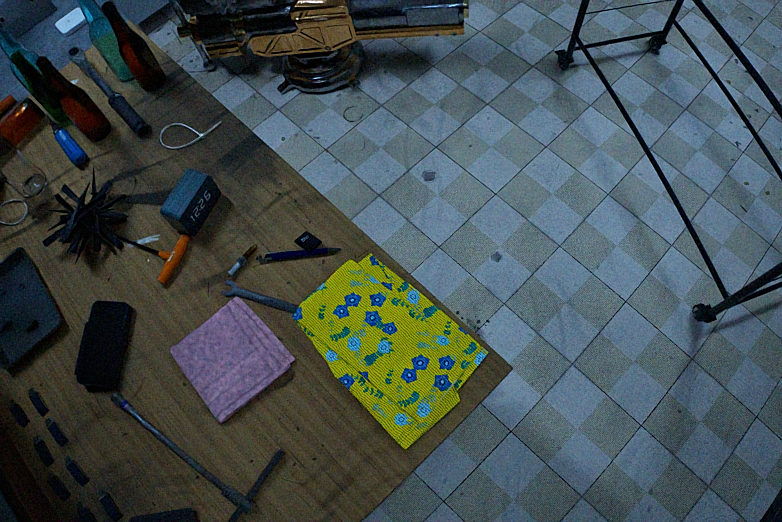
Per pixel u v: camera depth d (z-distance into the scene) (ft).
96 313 2.837
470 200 6.421
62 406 2.702
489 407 5.470
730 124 6.736
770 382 5.369
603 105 6.911
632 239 6.130
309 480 2.522
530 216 6.304
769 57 7.222
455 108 6.971
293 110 7.084
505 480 5.173
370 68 7.313
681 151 6.585
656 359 5.563
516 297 5.923
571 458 5.218
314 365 2.747
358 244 3.003
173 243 3.062
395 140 6.809
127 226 3.124
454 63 7.286
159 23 7.982
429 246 6.211
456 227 6.290
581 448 5.251
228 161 3.267
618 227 6.198
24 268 3.041
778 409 5.245
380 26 6.382
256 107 7.142
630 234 6.156
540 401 5.465
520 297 5.920
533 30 7.497
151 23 7.999
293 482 2.520
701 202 6.283
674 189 6.369
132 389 2.730
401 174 6.605
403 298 2.848
